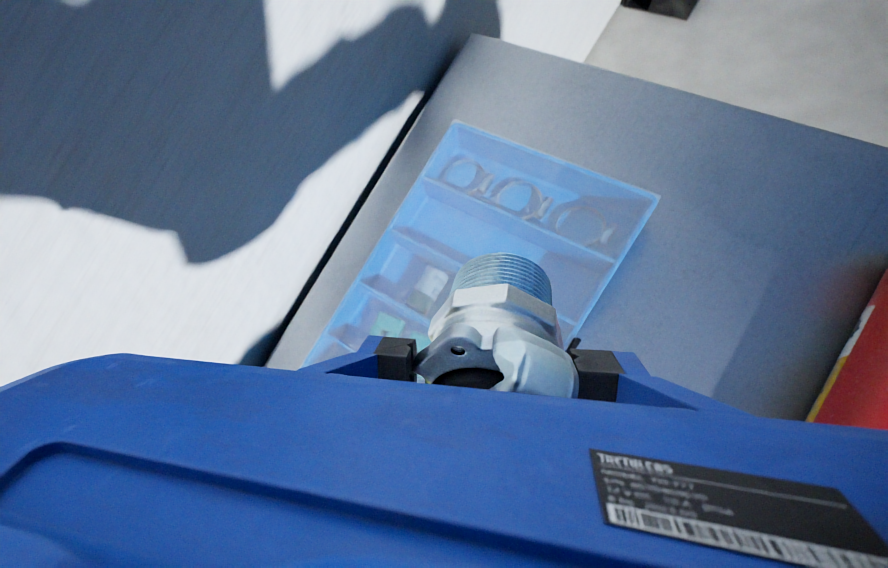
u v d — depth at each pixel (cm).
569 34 105.0
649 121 46.2
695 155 44.1
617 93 47.8
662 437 6.7
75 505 6.8
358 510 6.0
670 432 6.8
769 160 42.0
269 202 42.0
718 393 39.8
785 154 41.7
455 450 6.9
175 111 28.7
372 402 8.4
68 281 28.7
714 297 41.3
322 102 40.9
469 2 54.7
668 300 42.5
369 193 59.2
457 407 8.0
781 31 121.3
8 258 24.8
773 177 41.6
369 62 43.7
